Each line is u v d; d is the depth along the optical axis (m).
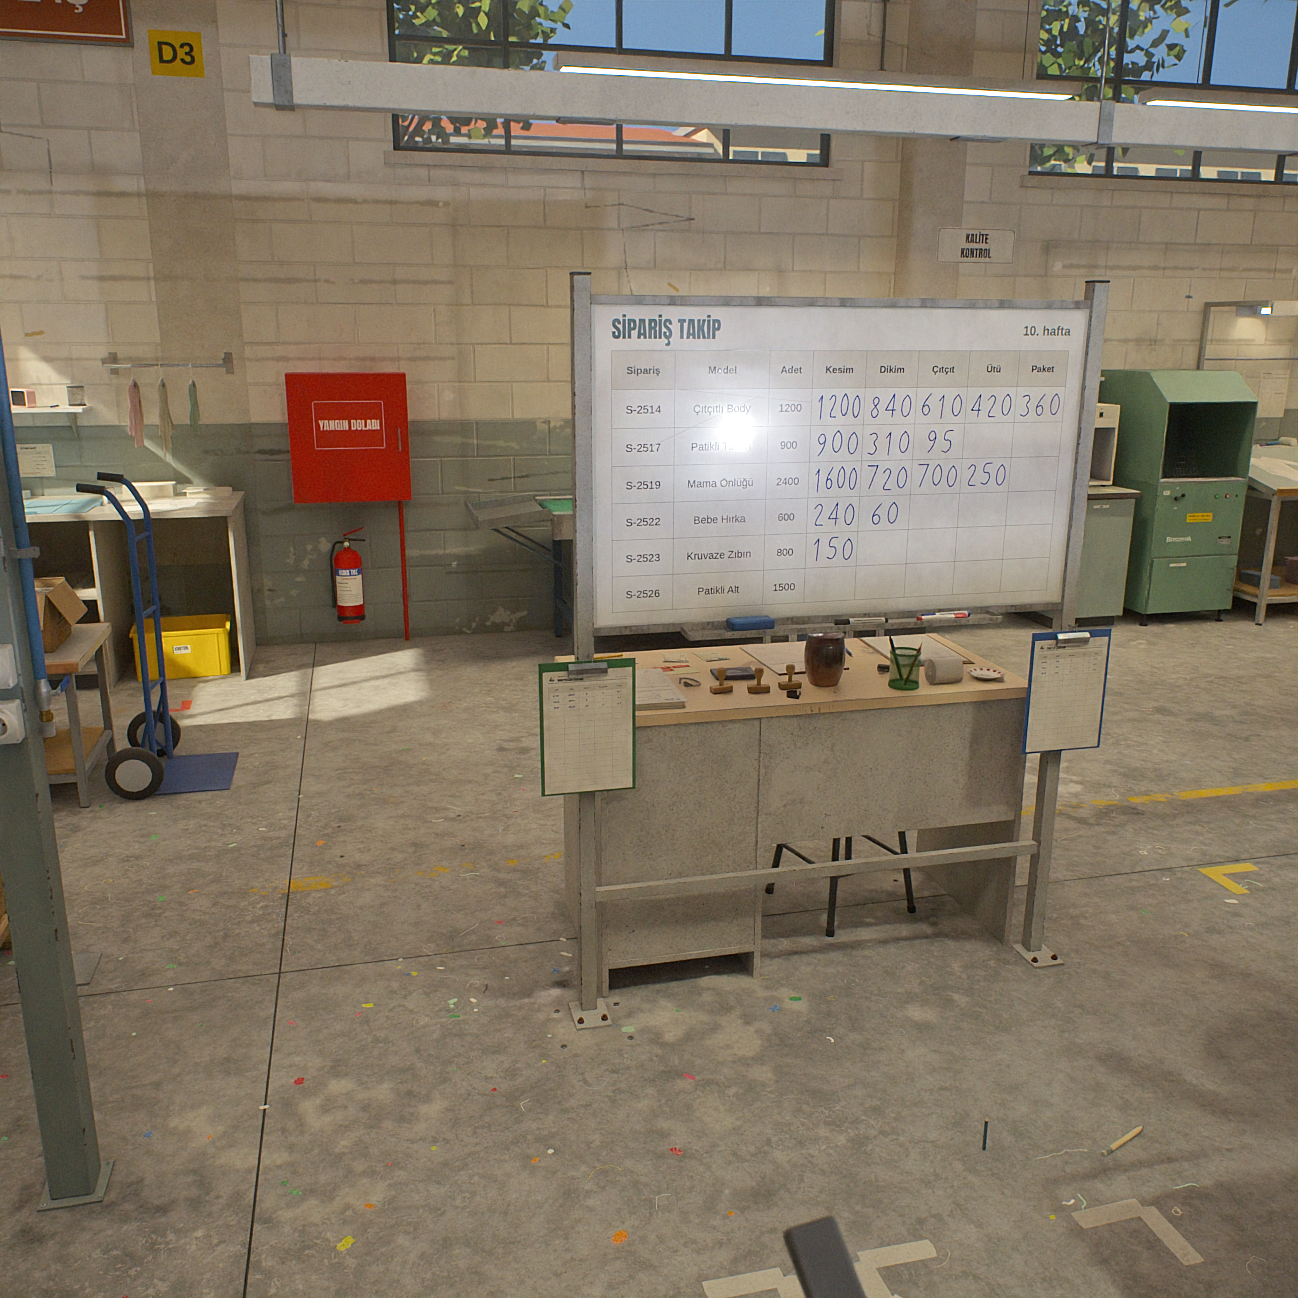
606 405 2.582
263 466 6.160
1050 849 3.160
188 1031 2.862
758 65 5.125
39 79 5.492
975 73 6.535
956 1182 2.362
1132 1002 3.002
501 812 4.178
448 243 6.102
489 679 5.782
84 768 4.170
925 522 2.838
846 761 3.014
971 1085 2.667
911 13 6.366
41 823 2.108
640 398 2.596
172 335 5.897
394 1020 2.911
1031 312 2.766
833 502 2.768
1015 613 7.175
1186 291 7.184
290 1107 2.583
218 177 5.768
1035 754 4.776
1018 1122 2.543
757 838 3.005
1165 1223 2.254
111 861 3.780
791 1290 2.093
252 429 6.102
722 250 6.448
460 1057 2.763
